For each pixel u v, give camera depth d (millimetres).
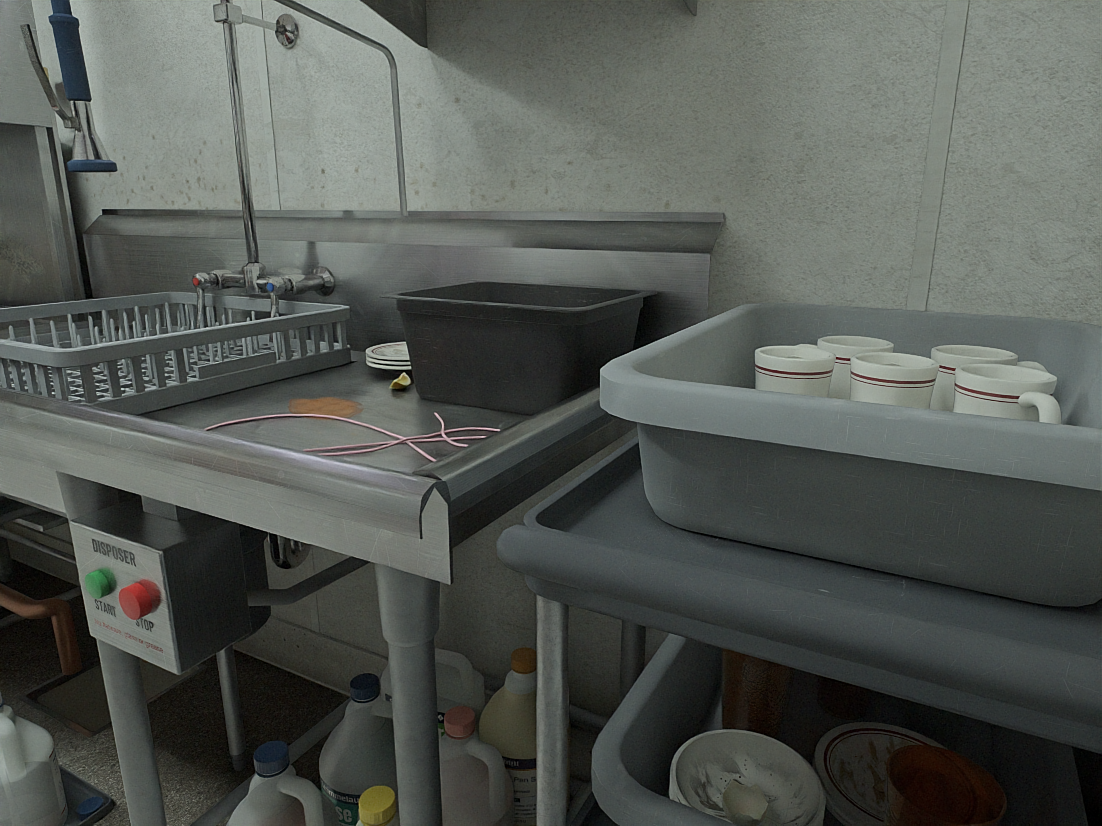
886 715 910
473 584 1503
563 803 600
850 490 496
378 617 1664
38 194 1774
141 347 962
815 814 668
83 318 1807
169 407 1014
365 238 1359
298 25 1380
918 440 442
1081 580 451
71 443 714
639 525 589
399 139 1238
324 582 1038
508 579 1455
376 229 1365
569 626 1411
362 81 1341
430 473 553
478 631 1527
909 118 950
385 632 643
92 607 818
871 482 487
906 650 347
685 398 507
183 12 1511
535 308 893
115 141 1708
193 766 1533
